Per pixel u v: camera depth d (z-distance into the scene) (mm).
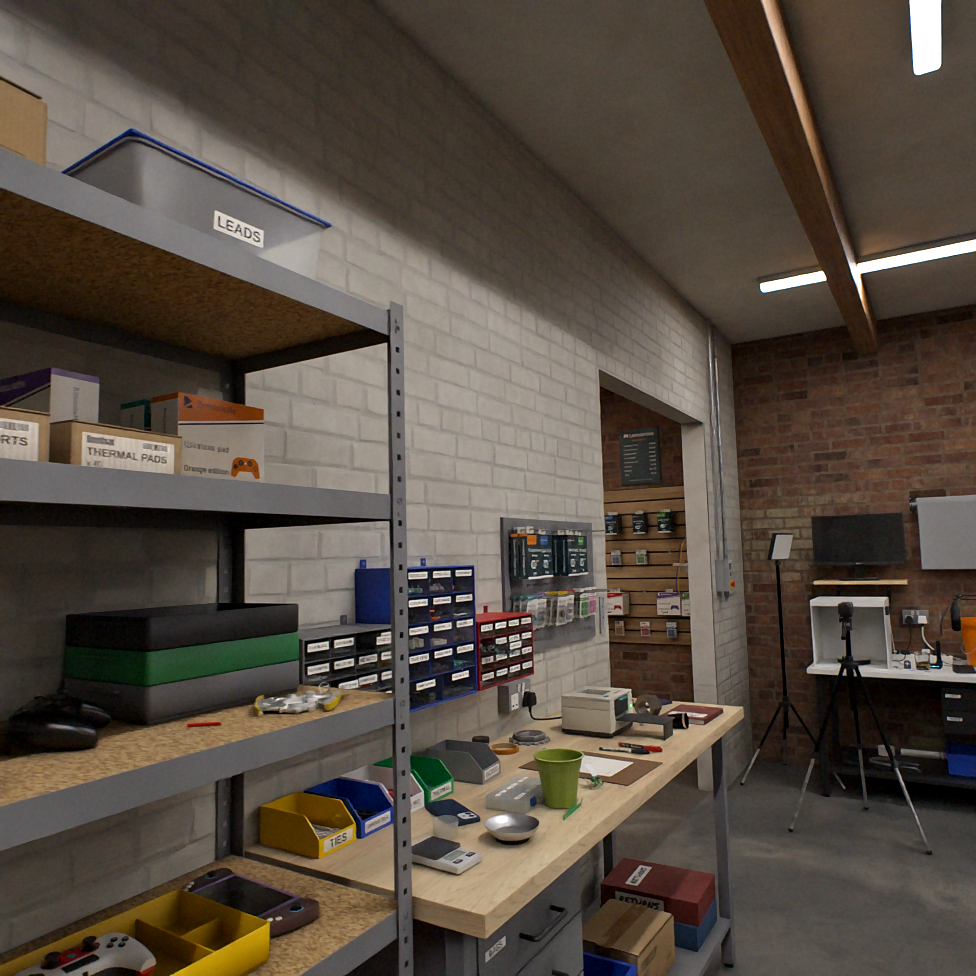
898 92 2498
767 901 3106
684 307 4488
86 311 1222
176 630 1114
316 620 1705
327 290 1159
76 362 1265
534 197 2823
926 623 4704
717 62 2322
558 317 2940
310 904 1182
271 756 1004
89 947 1009
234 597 1500
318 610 1713
